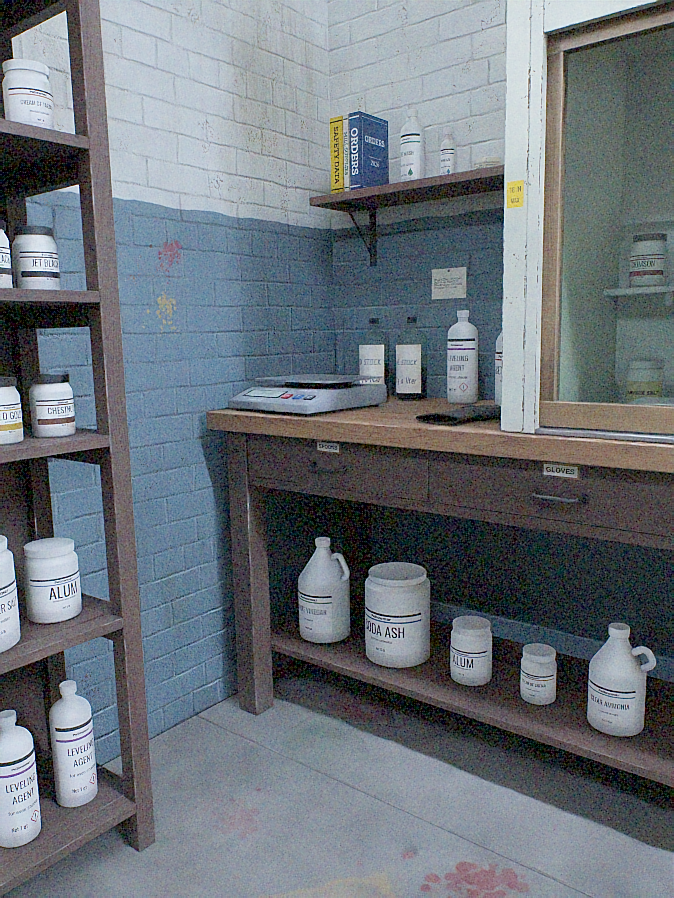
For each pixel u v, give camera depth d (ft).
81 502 6.024
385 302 7.897
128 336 6.243
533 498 4.923
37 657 4.533
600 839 5.326
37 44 5.420
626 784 5.957
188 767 6.326
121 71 5.981
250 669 7.101
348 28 7.713
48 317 5.098
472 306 7.268
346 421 5.818
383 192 6.960
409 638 6.592
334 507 8.654
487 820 5.559
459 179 6.458
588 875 4.980
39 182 4.940
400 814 5.650
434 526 7.903
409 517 8.090
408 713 7.136
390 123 7.557
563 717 5.743
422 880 4.968
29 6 4.736
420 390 7.312
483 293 7.176
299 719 7.070
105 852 5.306
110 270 4.705
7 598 4.492
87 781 5.207
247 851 5.284
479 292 7.200
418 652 6.652
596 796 5.814
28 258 4.570
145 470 6.496
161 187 6.378
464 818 5.588
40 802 5.260
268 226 7.426
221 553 7.296
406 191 6.875
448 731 6.801
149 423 6.487
